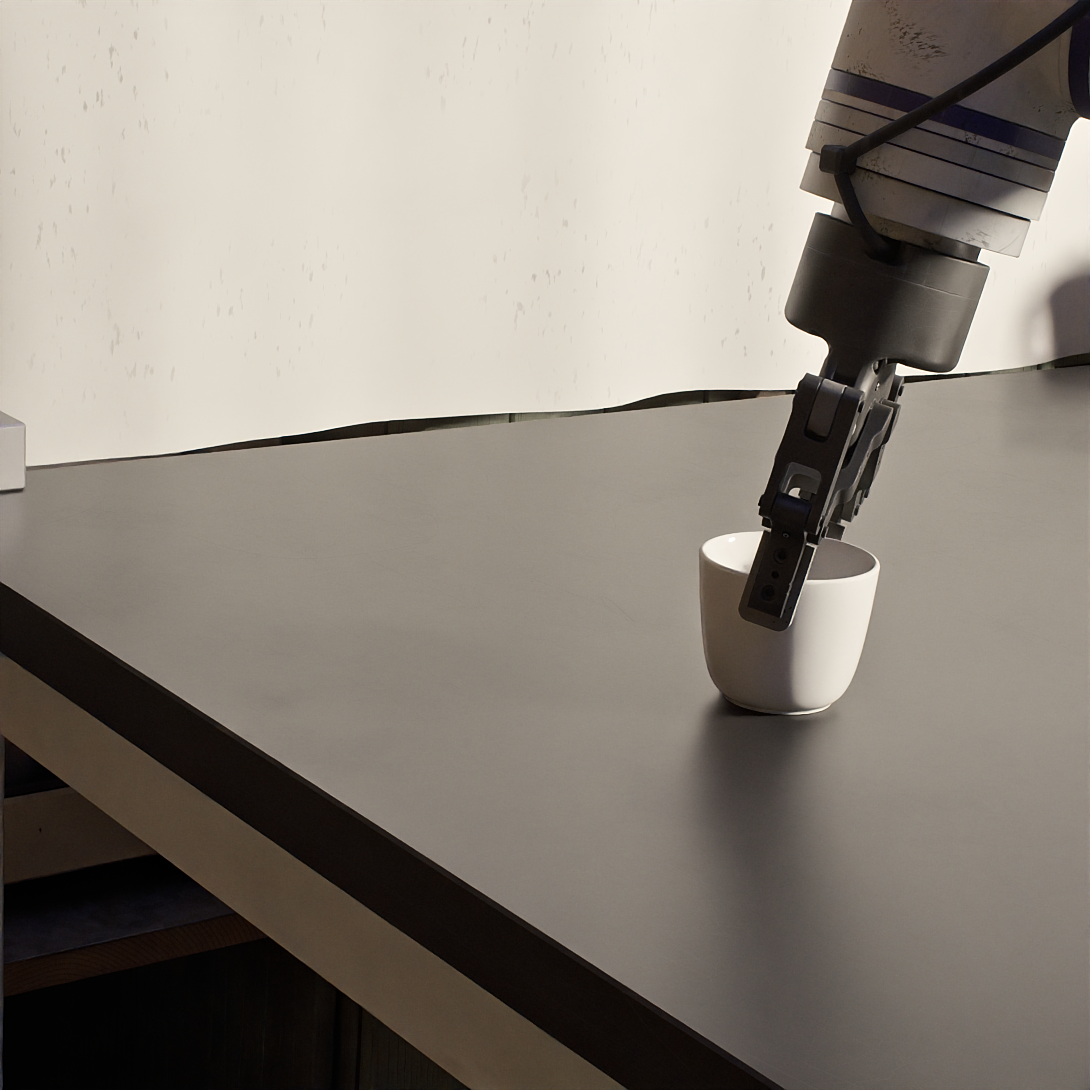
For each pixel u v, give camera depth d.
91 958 1.698
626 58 1.580
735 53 1.647
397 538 1.322
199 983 1.971
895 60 1.023
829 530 1.135
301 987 1.842
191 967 1.979
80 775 1.182
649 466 1.500
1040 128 1.029
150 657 1.119
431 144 1.532
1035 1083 0.785
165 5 1.392
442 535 1.333
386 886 0.948
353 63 1.487
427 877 0.924
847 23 1.054
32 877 1.718
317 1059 1.843
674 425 1.604
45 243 1.390
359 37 1.485
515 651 1.157
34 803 1.704
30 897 1.757
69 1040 2.178
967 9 1.010
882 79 1.026
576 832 0.956
